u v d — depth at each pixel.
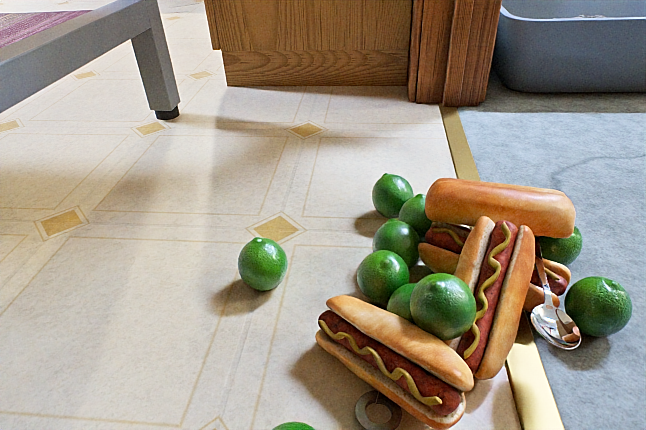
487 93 0.961
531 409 0.385
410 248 0.500
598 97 0.920
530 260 0.421
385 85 1.019
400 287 0.447
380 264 0.460
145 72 0.861
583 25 0.850
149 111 0.955
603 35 0.859
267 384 0.417
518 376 0.411
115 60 1.261
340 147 0.790
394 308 0.431
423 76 0.899
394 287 0.459
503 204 0.458
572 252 0.492
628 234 0.569
